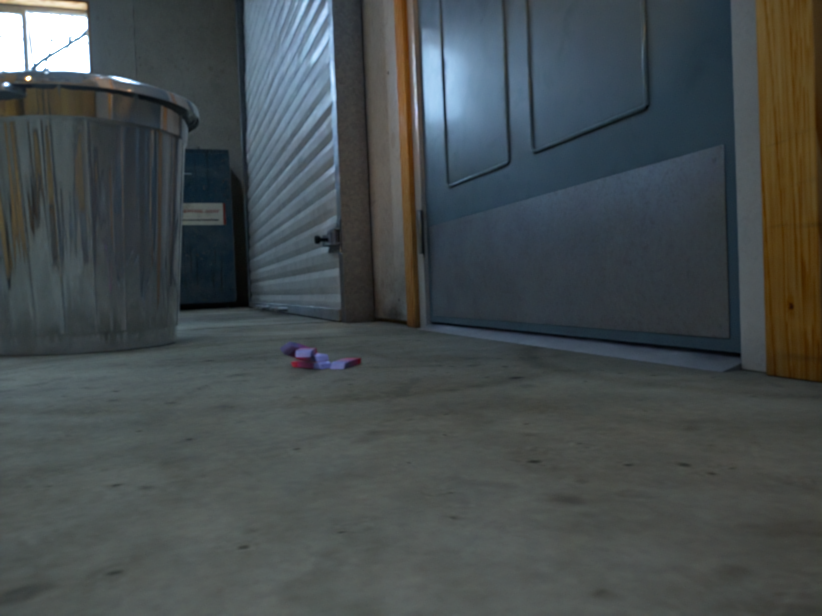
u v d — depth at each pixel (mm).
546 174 1019
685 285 748
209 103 5085
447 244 1405
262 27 3603
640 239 817
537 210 1047
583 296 939
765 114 610
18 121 1160
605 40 864
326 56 2108
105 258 1220
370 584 220
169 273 1339
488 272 1225
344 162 1903
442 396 586
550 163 1006
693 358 726
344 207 1905
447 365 810
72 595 221
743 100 648
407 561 237
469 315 1315
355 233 1916
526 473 340
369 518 283
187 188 4604
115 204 1223
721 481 313
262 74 3677
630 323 843
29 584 230
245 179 4586
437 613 199
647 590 207
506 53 1120
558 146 983
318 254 2294
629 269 840
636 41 807
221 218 4681
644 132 802
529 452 382
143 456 411
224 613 204
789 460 342
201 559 247
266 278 3734
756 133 635
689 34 724
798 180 581
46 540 272
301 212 2604
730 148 679
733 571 218
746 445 376
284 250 3026
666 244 774
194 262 4626
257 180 3965
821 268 567
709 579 213
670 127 759
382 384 674
